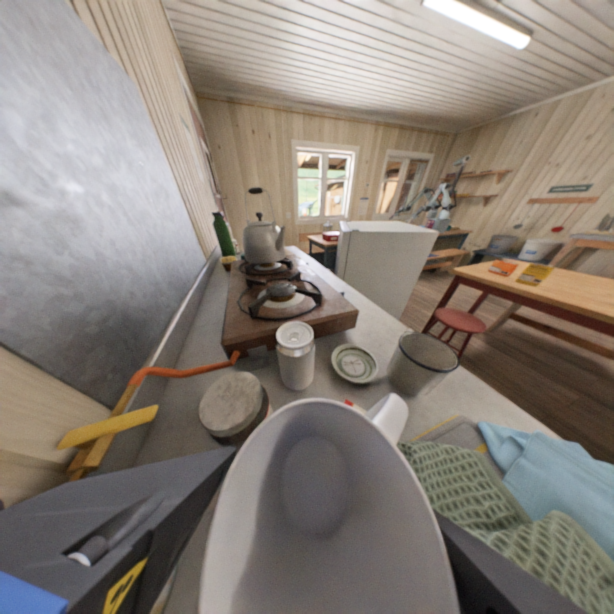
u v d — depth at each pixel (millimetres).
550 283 1016
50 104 211
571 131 1995
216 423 160
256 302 346
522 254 2368
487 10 1112
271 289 426
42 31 221
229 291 467
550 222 2258
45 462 146
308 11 1108
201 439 232
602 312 745
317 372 323
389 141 2683
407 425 243
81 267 206
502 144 2513
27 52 197
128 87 412
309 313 366
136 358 260
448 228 2963
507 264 1091
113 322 233
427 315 1960
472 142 2814
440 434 230
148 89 546
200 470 59
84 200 229
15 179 161
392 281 1423
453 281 1302
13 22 189
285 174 2458
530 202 2369
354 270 1426
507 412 256
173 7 1073
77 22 287
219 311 516
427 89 1885
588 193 1974
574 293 902
